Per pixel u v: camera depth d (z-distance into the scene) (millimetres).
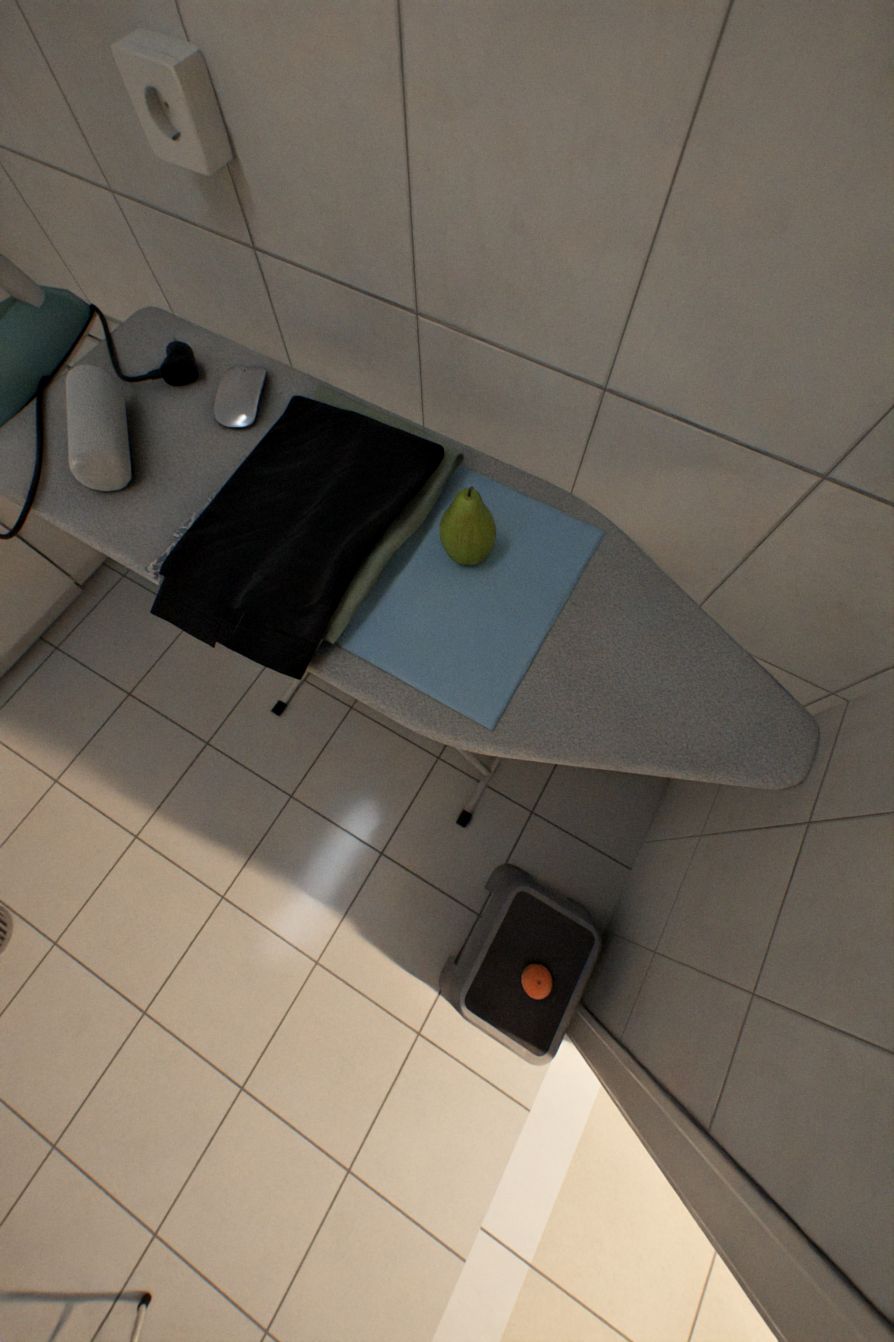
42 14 537
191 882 1307
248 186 580
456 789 1387
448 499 644
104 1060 1174
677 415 544
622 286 468
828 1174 441
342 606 558
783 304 418
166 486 653
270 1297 1033
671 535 688
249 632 564
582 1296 1032
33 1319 1022
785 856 729
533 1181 1096
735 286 425
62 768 1410
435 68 408
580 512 637
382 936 1262
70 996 1219
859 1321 358
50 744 1434
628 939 1100
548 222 456
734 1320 1019
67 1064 1171
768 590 680
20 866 1321
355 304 640
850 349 420
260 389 688
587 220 440
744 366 471
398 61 416
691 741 535
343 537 586
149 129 537
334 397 664
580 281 483
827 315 410
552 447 667
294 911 1282
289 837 1345
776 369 460
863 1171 416
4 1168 1106
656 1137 671
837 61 308
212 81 504
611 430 600
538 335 549
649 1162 1107
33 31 558
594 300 491
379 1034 1190
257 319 753
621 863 1320
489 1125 1130
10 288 668
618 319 494
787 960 619
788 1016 573
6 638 1399
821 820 695
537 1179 1097
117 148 629
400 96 435
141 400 705
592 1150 1114
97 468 610
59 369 735
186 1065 1170
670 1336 1011
